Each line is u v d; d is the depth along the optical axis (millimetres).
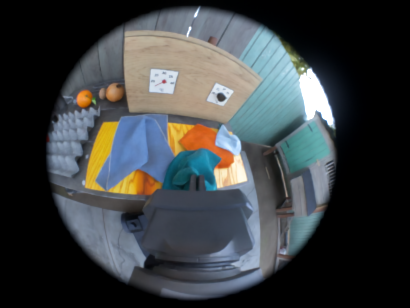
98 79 252
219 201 73
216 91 236
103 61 178
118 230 494
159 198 78
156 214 62
